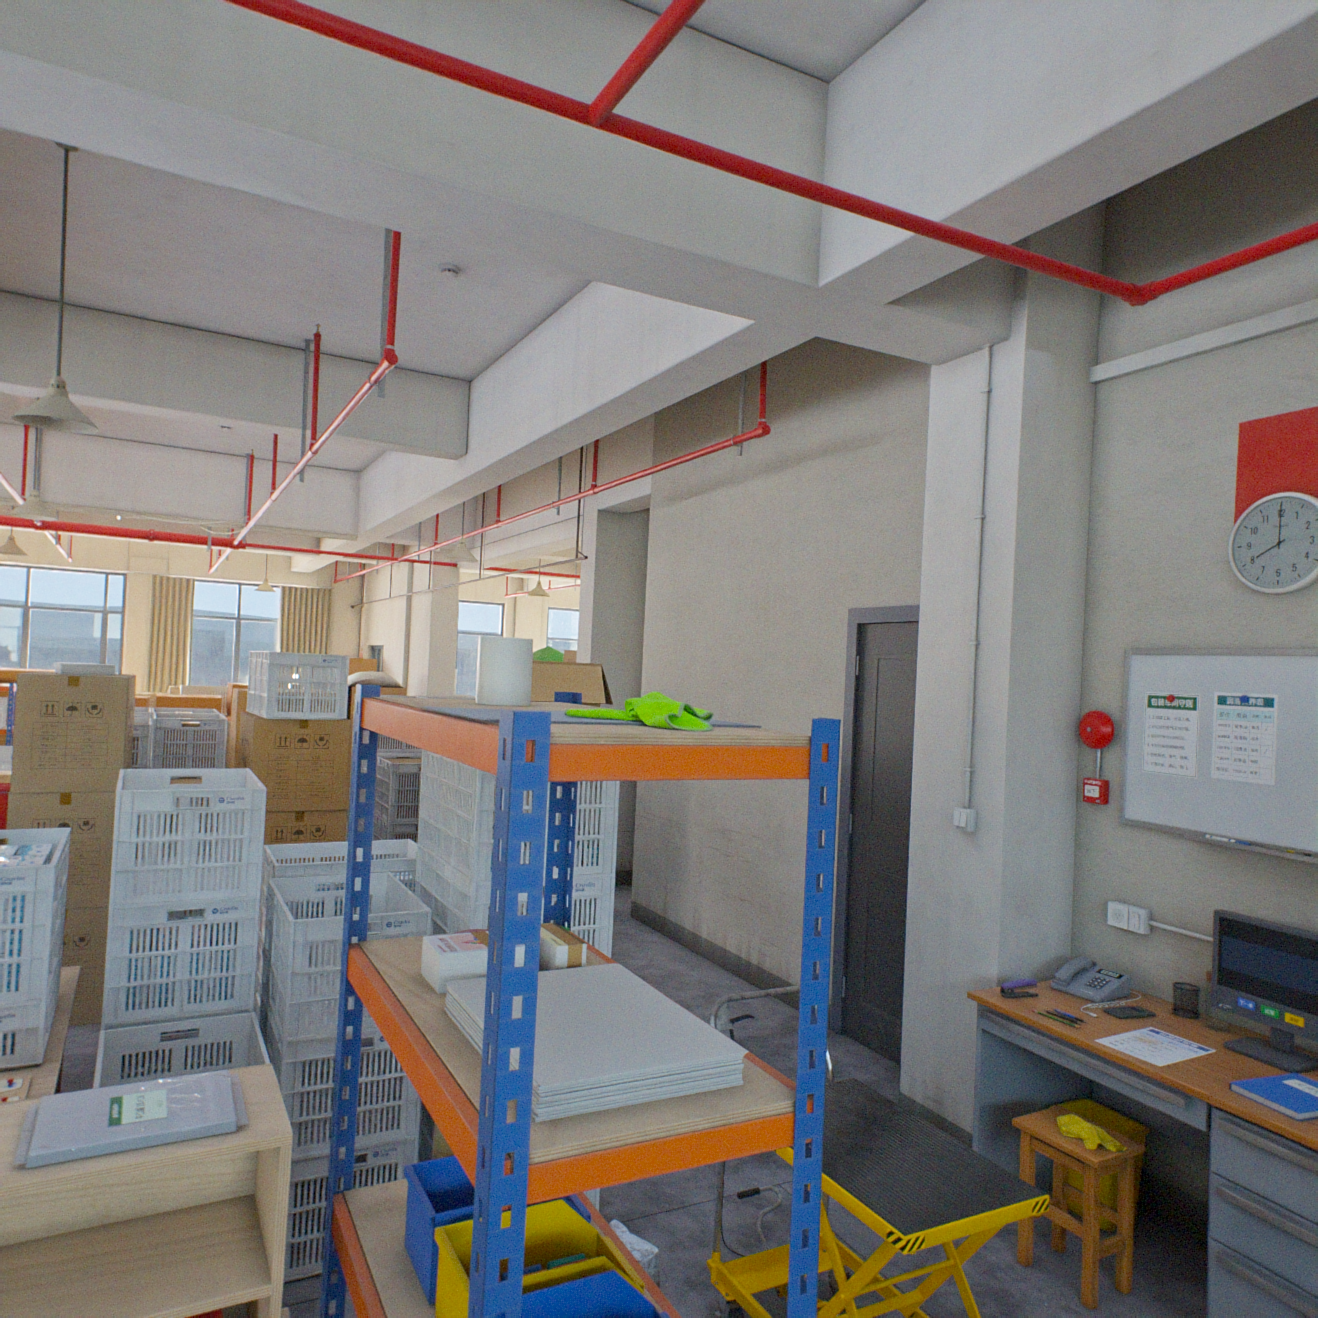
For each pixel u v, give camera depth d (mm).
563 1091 1047
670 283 3403
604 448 8188
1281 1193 2574
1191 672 3497
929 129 2926
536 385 5862
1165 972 3549
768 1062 4709
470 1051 1213
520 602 17446
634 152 3051
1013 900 3752
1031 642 3780
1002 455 3808
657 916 6966
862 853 5052
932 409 4163
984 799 3806
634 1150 1022
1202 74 2178
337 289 5493
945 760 3998
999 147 2677
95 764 4822
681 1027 1217
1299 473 3220
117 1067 2938
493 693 1549
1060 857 3867
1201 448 3520
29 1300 1320
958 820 3855
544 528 9366
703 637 6575
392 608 14132
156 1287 1352
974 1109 3503
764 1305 2912
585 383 5187
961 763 3920
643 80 3062
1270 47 2078
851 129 3259
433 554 11943
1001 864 3721
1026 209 2785
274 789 5259
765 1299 2940
